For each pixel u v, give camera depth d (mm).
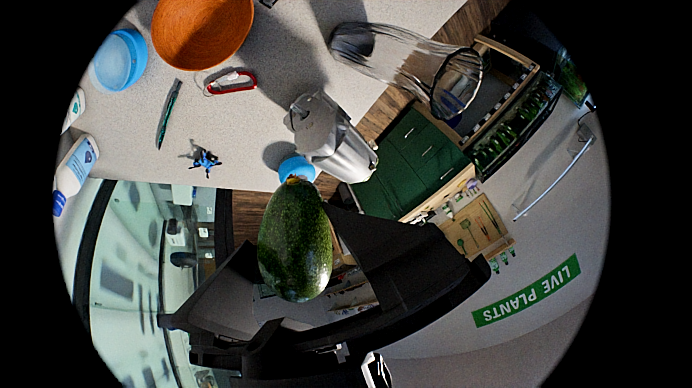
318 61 194
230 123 226
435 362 1124
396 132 1431
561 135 448
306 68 199
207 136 223
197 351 51
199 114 185
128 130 120
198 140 219
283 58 174
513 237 920
